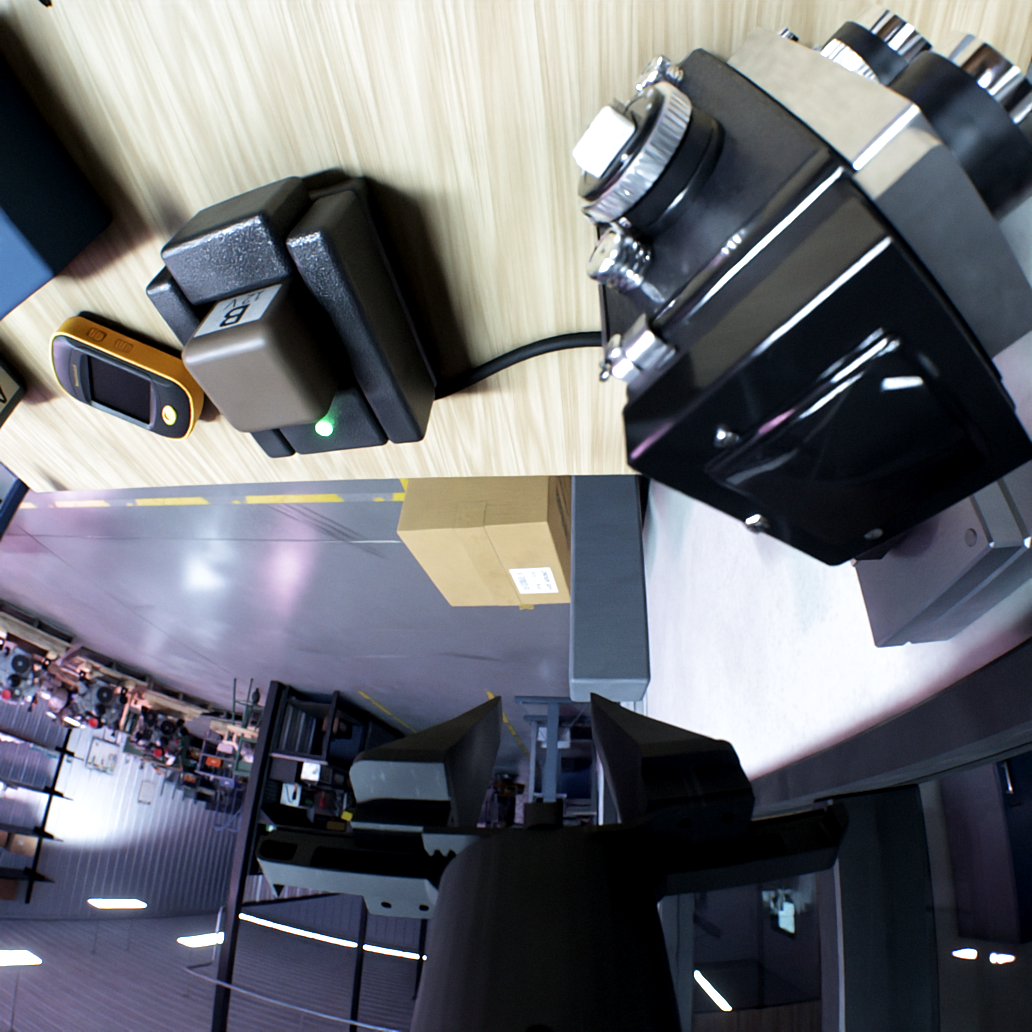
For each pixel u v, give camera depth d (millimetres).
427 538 888
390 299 204
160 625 3585
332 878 123
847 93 77
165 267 175
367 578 2533
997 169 68
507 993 71
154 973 5541
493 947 82
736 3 120
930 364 70
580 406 284
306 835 135
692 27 130
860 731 312
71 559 2721
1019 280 74
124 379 246
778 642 492
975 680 189
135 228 191
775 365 75
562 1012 67
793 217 75
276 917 11507
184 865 9802
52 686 6277
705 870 118
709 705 772
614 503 452
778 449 88
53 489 382
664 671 1251
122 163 164
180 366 251
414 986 7991
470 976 77
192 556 2497
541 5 128
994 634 190
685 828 122
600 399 278
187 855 9968
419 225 200
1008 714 163
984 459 84
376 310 191
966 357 68
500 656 3372
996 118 63
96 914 6941
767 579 532
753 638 574
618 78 147
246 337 161
